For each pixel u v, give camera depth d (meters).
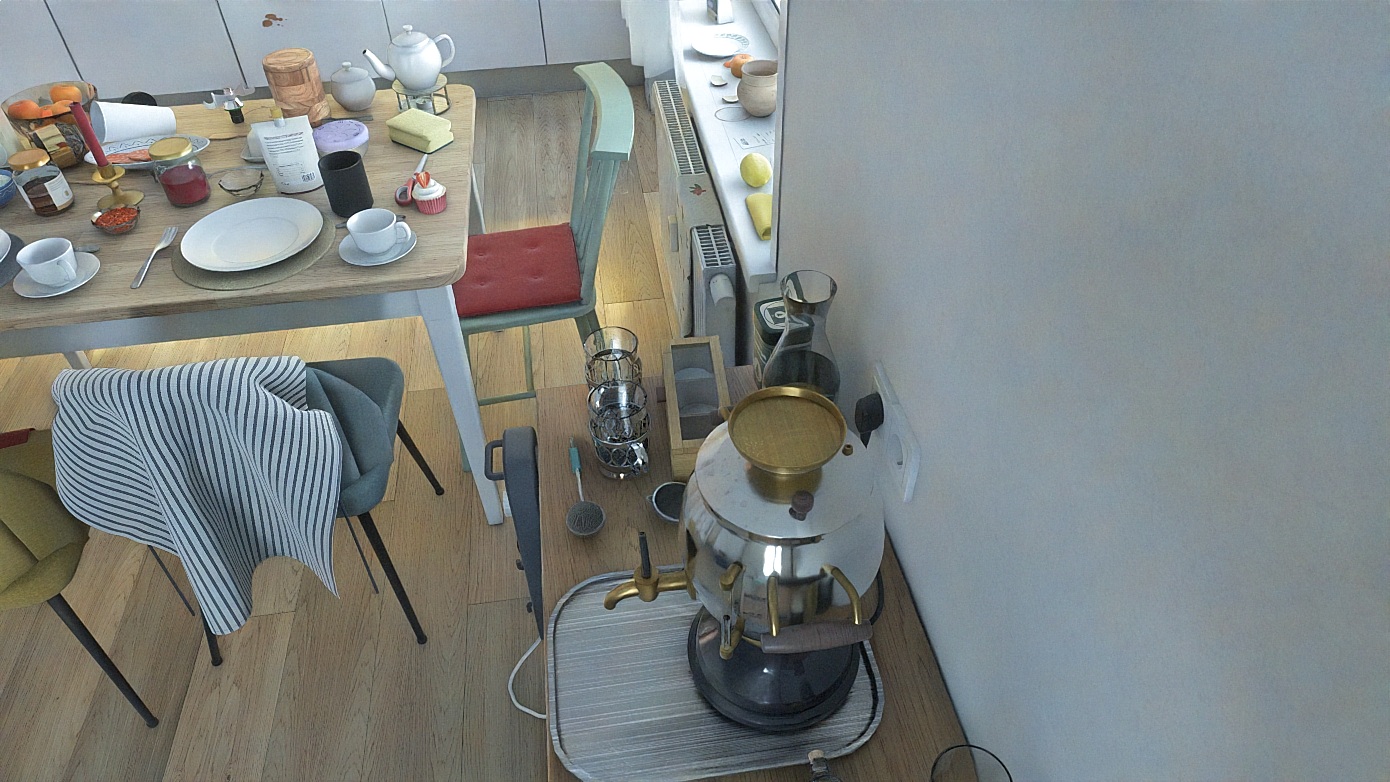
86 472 1.486
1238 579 0.503
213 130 2.210
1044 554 0.731
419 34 2.164
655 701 0.980
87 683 1.979
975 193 0.784
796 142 1.402
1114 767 0.659
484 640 2.040
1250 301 0.470
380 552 1.895
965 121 0.788
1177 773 0.582
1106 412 0.617
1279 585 0.472
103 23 3.569
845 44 1.101
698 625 1.008
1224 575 0.514
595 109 3.933
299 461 1.505
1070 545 0.687
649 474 1.223
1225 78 0.470
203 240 1.825
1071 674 0.709
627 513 1.174
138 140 2.120
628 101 2.023
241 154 2.086
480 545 2.233
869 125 1.046
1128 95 0.553
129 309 1.704
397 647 2.030
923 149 0.891
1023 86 0.680
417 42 2.145
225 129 2.212
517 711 1.914
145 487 1.580
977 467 0.846
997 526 0.816
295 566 2.197
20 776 1.831
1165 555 0.568
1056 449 0.692
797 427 0.798
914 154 0.916
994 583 0.837
